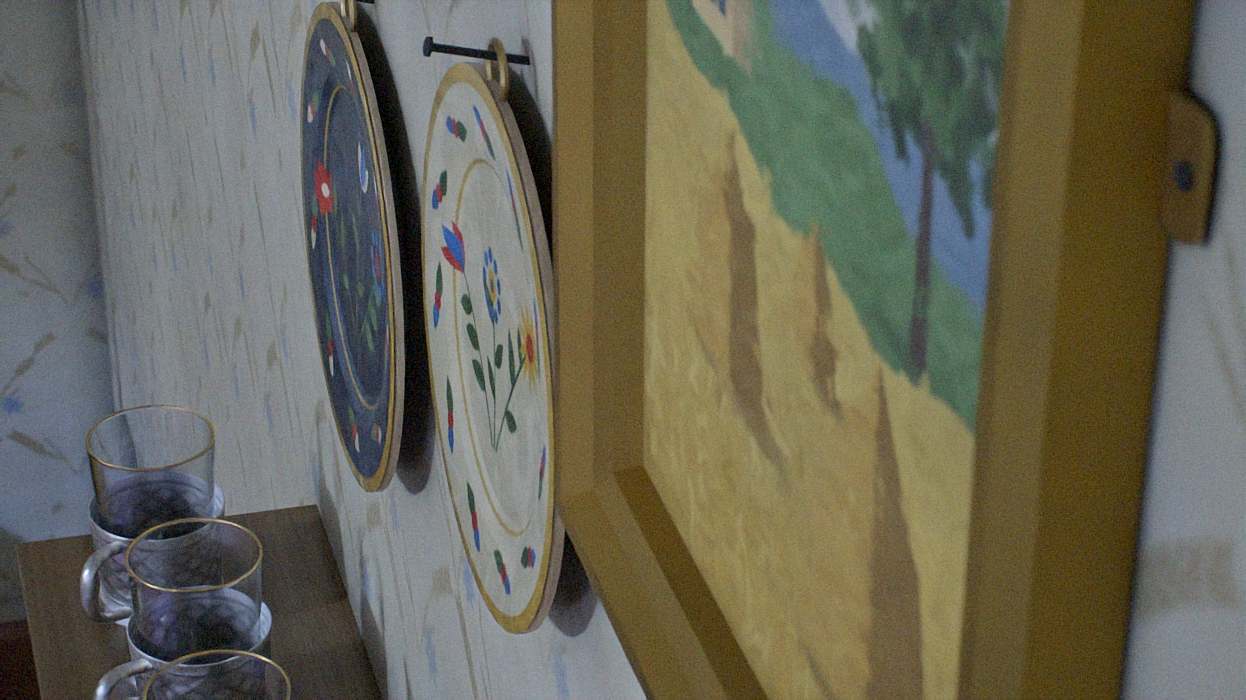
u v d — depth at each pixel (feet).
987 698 1.893
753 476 2.555
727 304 2.564
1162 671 1.839
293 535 5.620
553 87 2.825
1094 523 1.830
